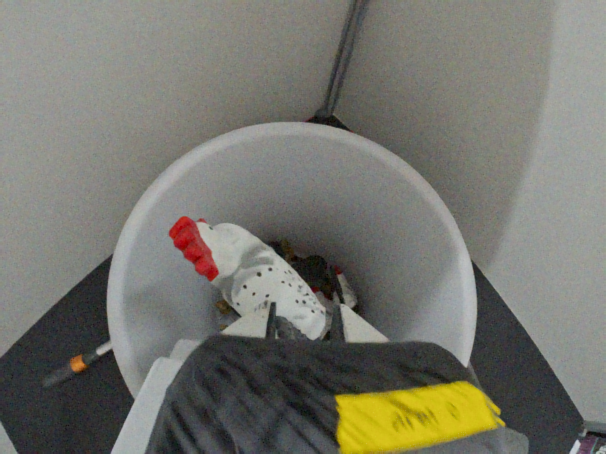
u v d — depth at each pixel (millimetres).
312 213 378
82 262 398
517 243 424
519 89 278
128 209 404
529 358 489
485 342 490
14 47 124
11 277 277
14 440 292
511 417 441
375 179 277
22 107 165
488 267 517
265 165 283
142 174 372
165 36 230
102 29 175
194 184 246
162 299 255
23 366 350
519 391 462
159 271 248
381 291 369
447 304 240
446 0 270
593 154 238
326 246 445
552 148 285
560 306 399
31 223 260
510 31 237
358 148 257
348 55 457
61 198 279
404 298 315
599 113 206
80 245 368
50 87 176
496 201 417
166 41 236
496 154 367
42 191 247
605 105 195
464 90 345
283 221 404
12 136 174
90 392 367
